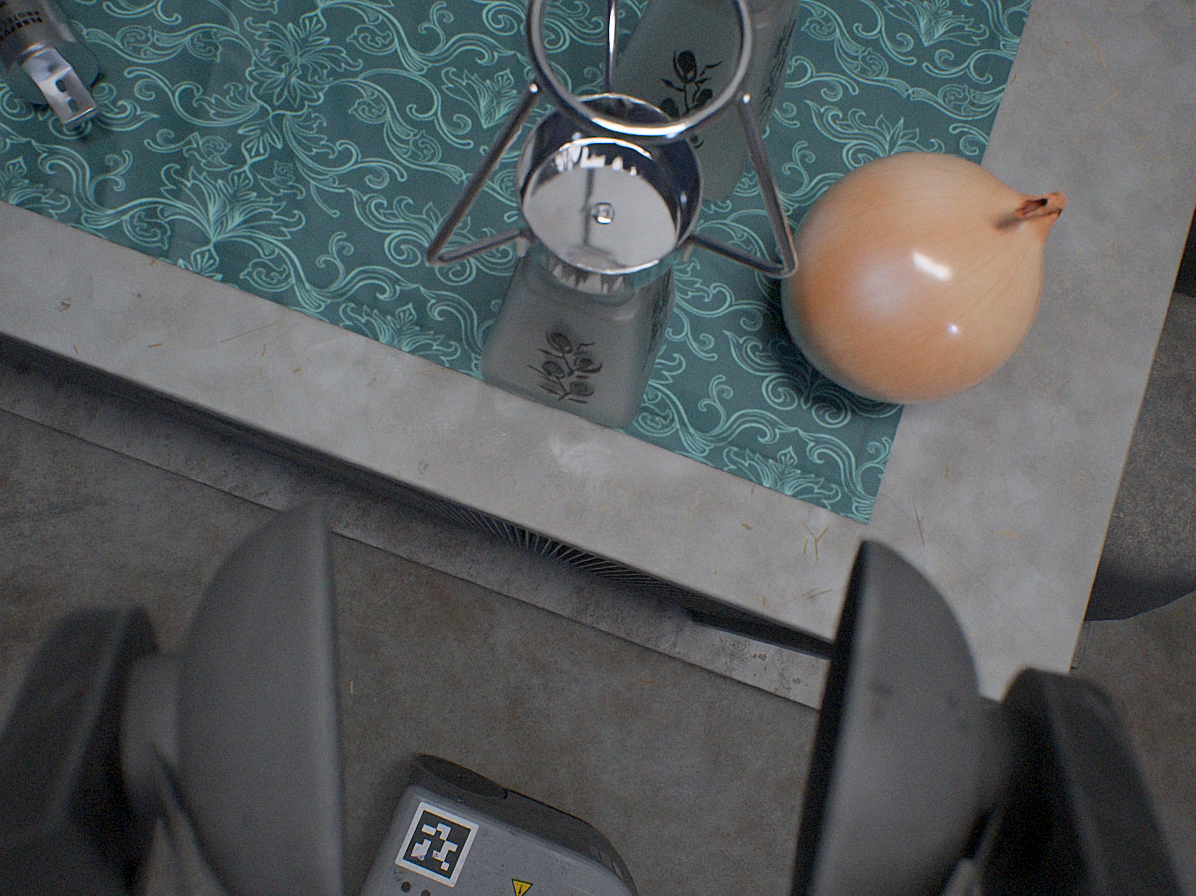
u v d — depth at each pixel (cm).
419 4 32.6
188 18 31.8
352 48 32.1
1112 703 7.5
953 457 32.0
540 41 13.8
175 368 30.2
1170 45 34.9
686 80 27.3
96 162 30.8
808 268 26.8
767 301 32.1
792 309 27.9
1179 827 105.4
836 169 33.0
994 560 31.6
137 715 7.3
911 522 31.5
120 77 31.3
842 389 31.9
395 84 32.1
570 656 102.5
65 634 7.2
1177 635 108.6
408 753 99.7
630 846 100.2
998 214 25.2
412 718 100.2
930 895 6.9
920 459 31.9
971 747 7.1
